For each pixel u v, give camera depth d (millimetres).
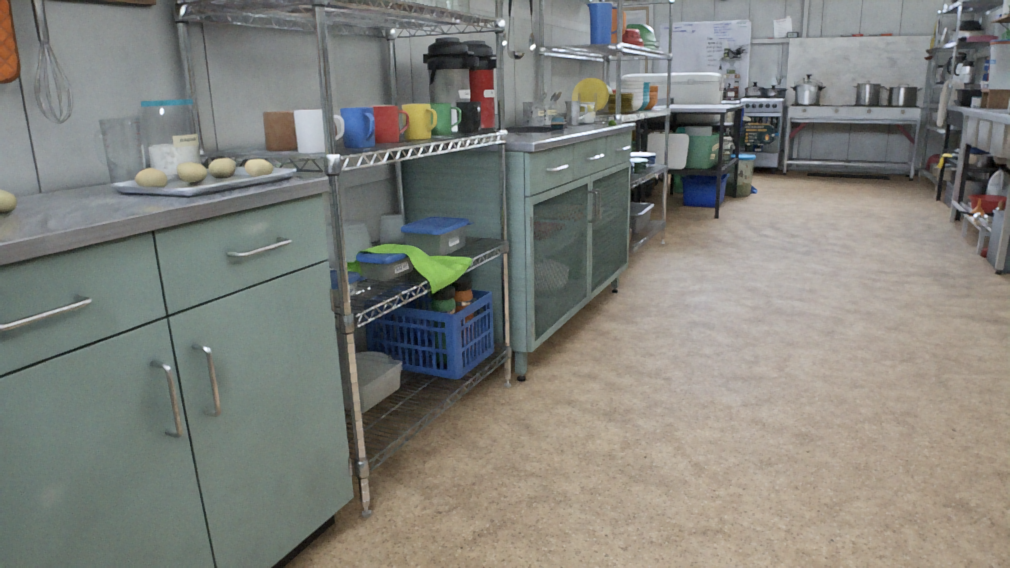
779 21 8292
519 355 2479
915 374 2484
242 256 1198
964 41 6149
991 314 3115
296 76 1948
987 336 2840
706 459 1954
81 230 936
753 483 1827
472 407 2313
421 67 2538
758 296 3466
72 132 1367
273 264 1318
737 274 3881
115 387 1029
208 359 1149
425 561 1549
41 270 906
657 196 6722
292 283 1372
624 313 3247
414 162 2421
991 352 2667
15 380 887
